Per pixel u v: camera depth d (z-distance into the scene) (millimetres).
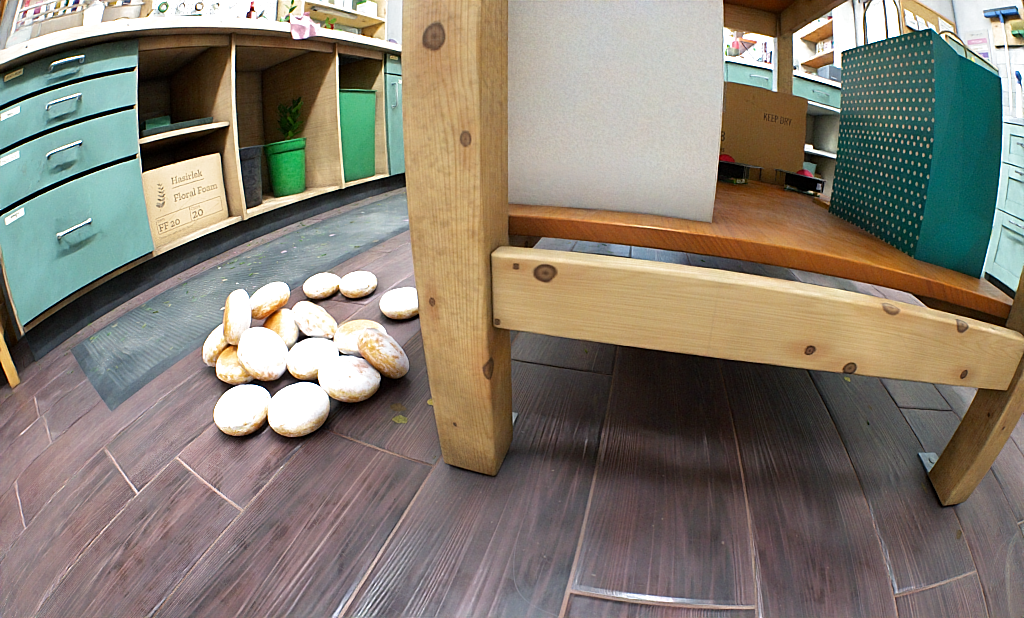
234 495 311
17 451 188
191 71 978
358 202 1910
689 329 261
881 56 270
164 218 906
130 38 492
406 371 512
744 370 541
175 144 1034
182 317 679
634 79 279
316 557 270
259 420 396
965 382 193
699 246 281
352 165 1828
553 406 480
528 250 284
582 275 267
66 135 401
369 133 1889
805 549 262
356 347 541
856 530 262
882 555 226
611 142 309
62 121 368
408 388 508
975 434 212
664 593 253
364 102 1772
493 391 330
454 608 245
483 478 375
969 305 206
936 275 232
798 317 232
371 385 462
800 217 395
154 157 1093
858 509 284
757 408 459
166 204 902
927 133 225
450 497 350
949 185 233
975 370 185
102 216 613
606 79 286
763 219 353
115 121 564
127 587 159
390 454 398
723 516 317
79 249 548
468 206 254
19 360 401
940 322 189
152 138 739
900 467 317
